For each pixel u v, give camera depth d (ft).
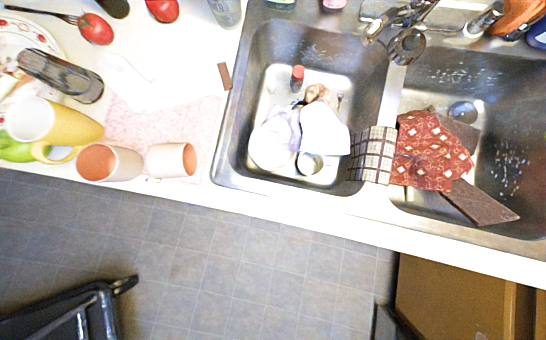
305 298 4.371
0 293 4.422
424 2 1.471
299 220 1.582
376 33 1.153
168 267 4.439
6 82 1.591
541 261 1.548
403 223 1.566
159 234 4.501
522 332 2.244
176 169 1.370
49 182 4.612
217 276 4.416
